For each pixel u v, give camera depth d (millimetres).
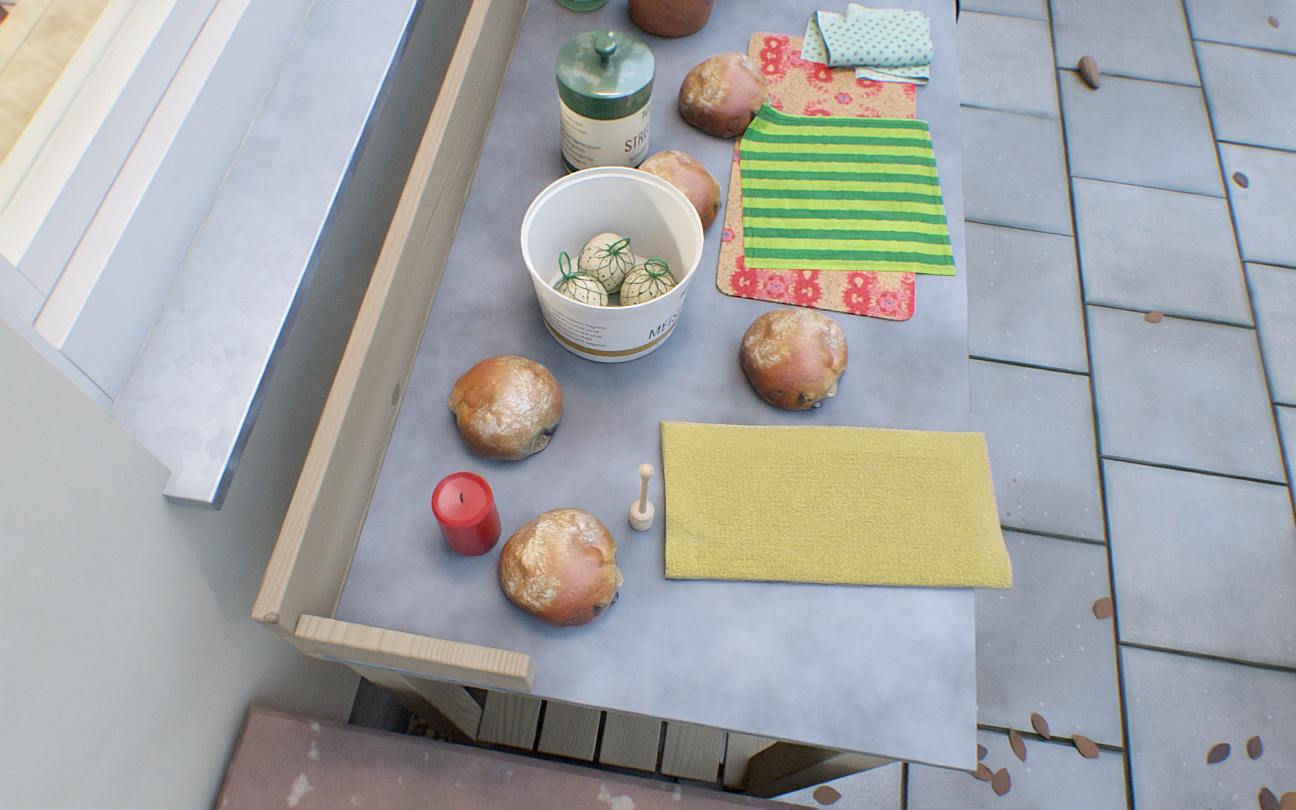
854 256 864
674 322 802
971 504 735
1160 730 1479
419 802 769
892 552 717
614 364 811
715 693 675
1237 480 1693
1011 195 2028
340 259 893
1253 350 1832
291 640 648
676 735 1271
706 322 832
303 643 654
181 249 723
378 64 839
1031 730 1480
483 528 680
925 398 794
